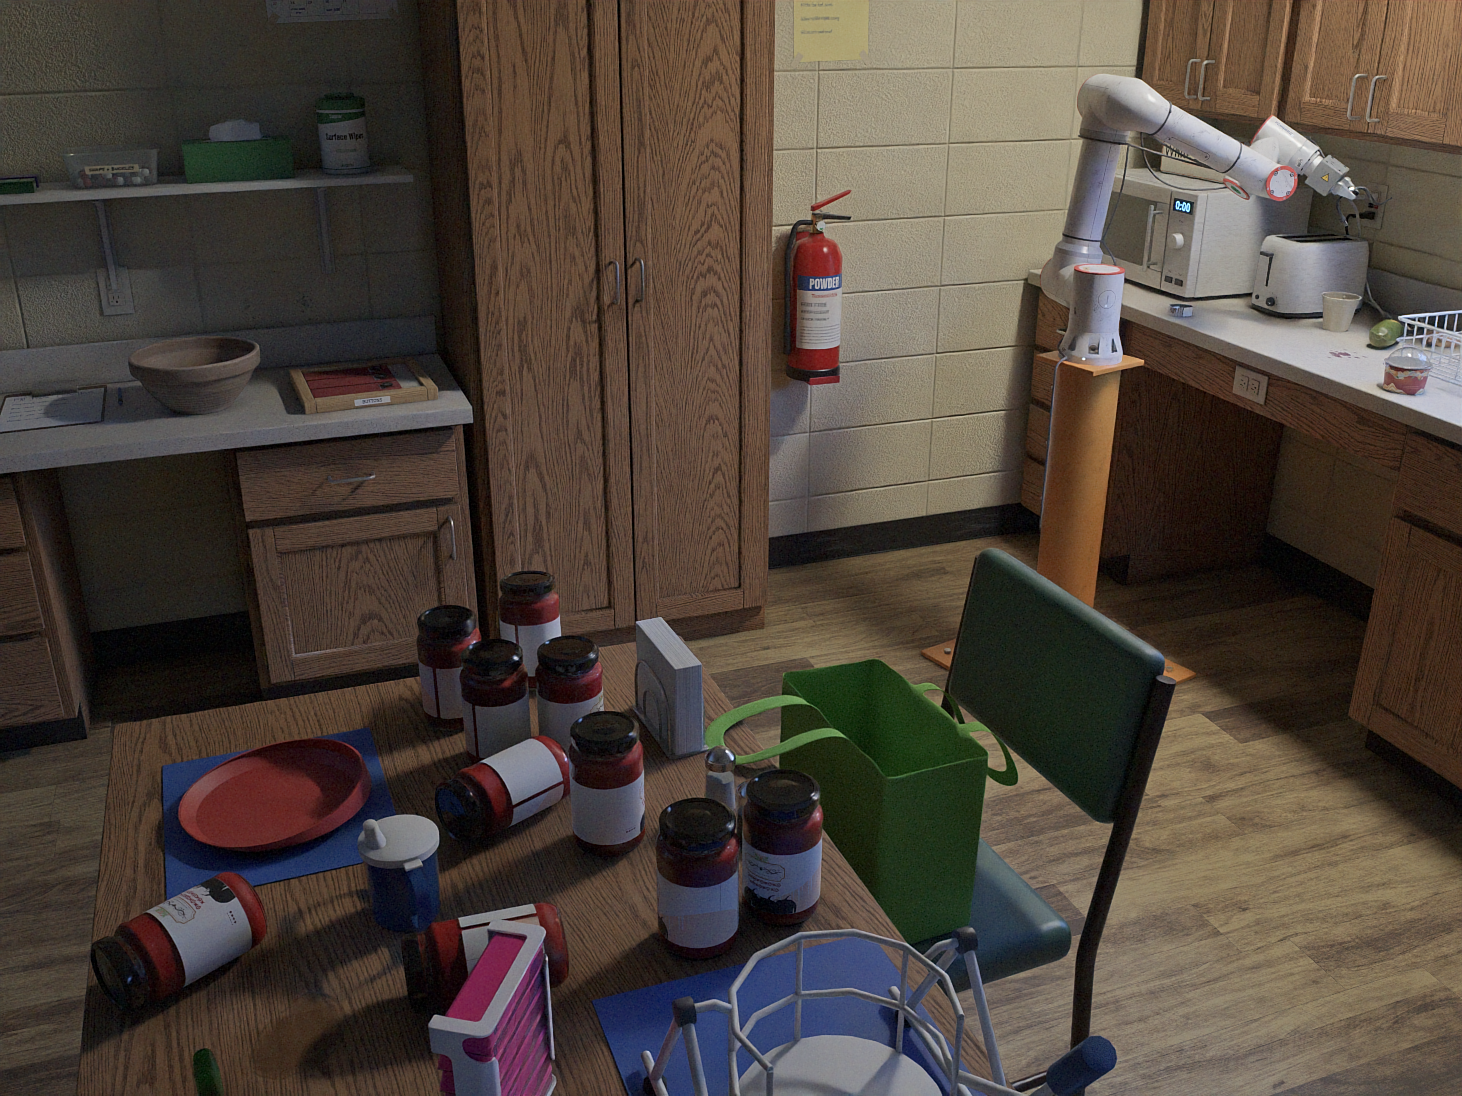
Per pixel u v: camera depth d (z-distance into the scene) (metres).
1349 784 2.987
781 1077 1.149
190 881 1.464
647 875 1.483
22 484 2.824
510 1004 1.071
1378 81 3.057
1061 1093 0.940
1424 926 2.531
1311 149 3.109
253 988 1.311
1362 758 3.088
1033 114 3.829
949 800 1.726
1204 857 2.739
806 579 4.015
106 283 3.147
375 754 1.709
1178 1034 2.274
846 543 4.151
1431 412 2.687
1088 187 3.126
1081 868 2.707
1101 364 3.114
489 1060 1.041
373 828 1.356
